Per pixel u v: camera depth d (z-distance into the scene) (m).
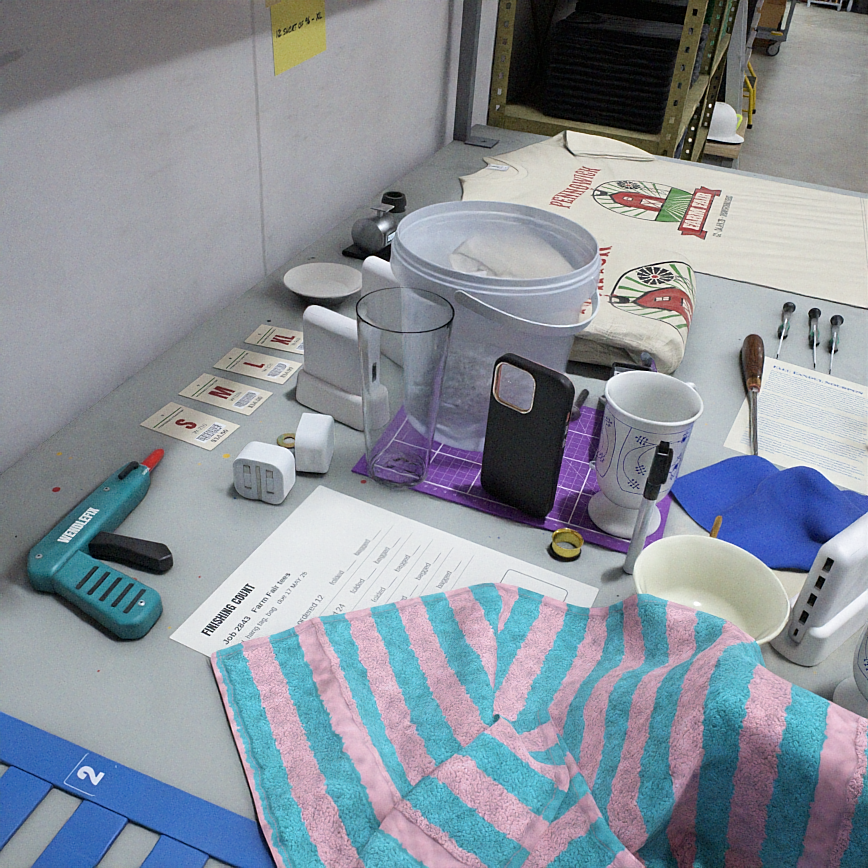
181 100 0.942
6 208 0.748
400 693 0.607
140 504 0.763
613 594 0.711
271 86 1.110
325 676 0.603
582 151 1.733
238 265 1.151
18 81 0.723
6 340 0.790
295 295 1.126
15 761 0.542
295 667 0.619
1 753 0.546
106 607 0.631
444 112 1.768
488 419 0.760
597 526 0.777
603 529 0.768
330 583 0.698
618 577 0.728
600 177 1.618
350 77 1.319
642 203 1.512
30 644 0.625
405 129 1.589
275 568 0.708
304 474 0.815
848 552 0.609
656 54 1.898
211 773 0.550
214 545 0.726
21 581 0.676
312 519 0.762
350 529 0.754
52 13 0.738
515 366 0.712
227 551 0.721
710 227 1.437
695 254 1.333
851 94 6.836
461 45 1.661
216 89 0.998
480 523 0.774
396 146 1.570
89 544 0.692
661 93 1.945
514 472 0.769
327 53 1.229
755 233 1.429
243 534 0.740
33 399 0.844
